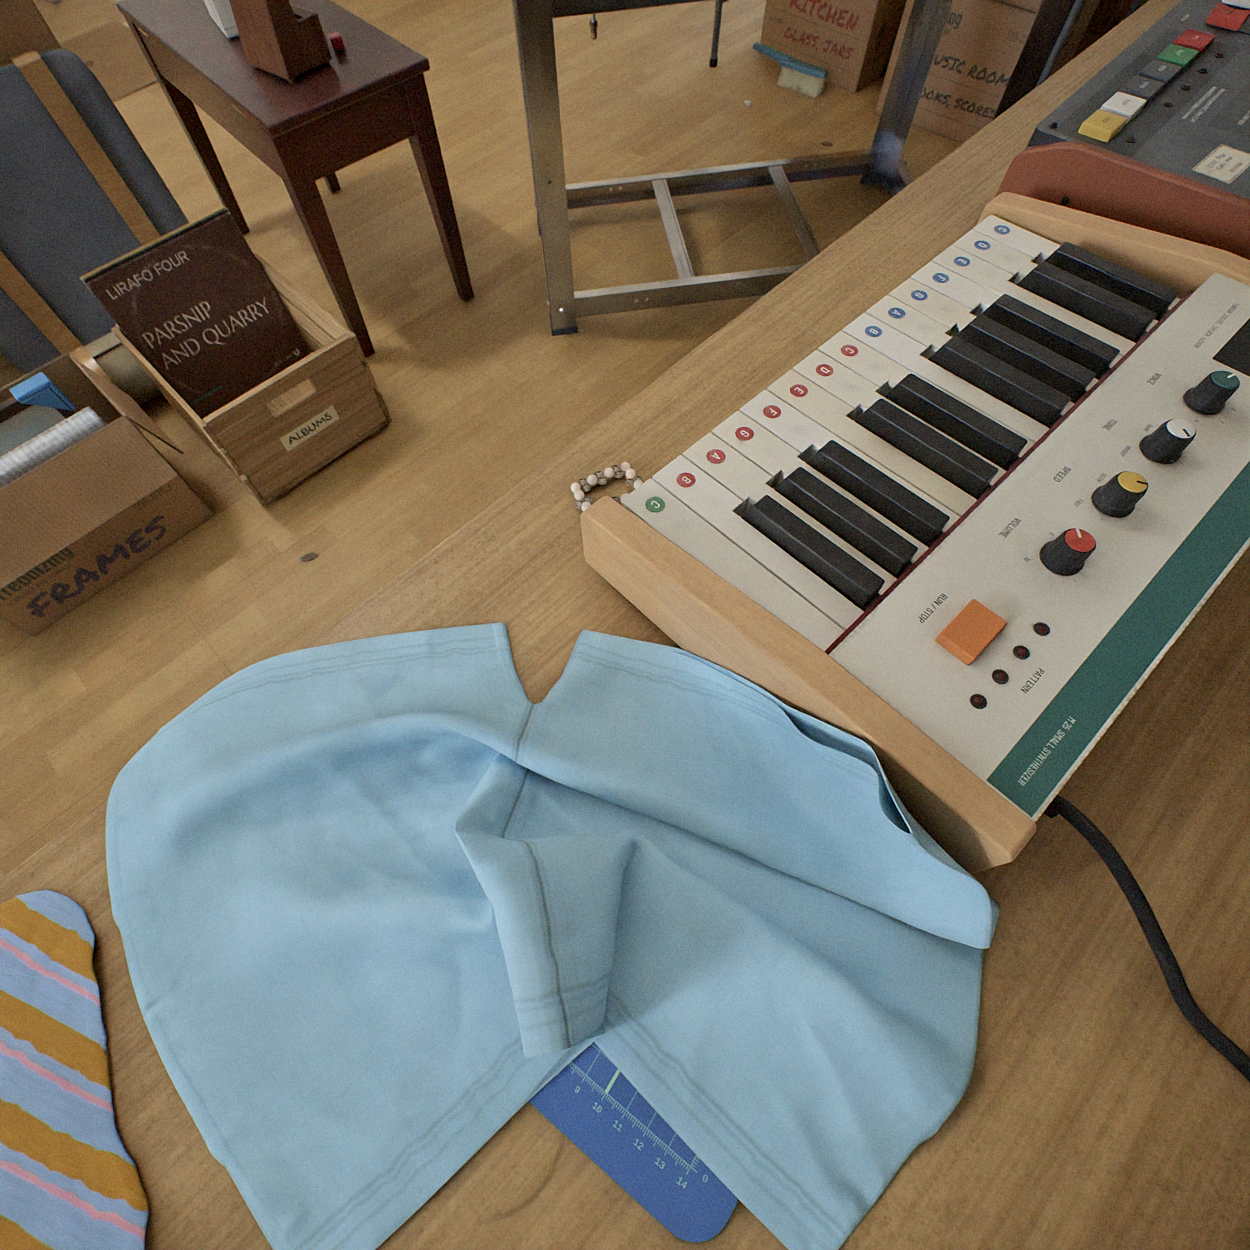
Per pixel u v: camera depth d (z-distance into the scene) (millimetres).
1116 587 279
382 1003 272
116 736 1143
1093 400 329
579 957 242
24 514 1085
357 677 345
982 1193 238
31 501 1085
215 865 303
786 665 266
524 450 1412
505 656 347
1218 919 276
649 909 278
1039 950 273
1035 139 443
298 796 313
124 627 1248
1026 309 371
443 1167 246
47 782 1109
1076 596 278
